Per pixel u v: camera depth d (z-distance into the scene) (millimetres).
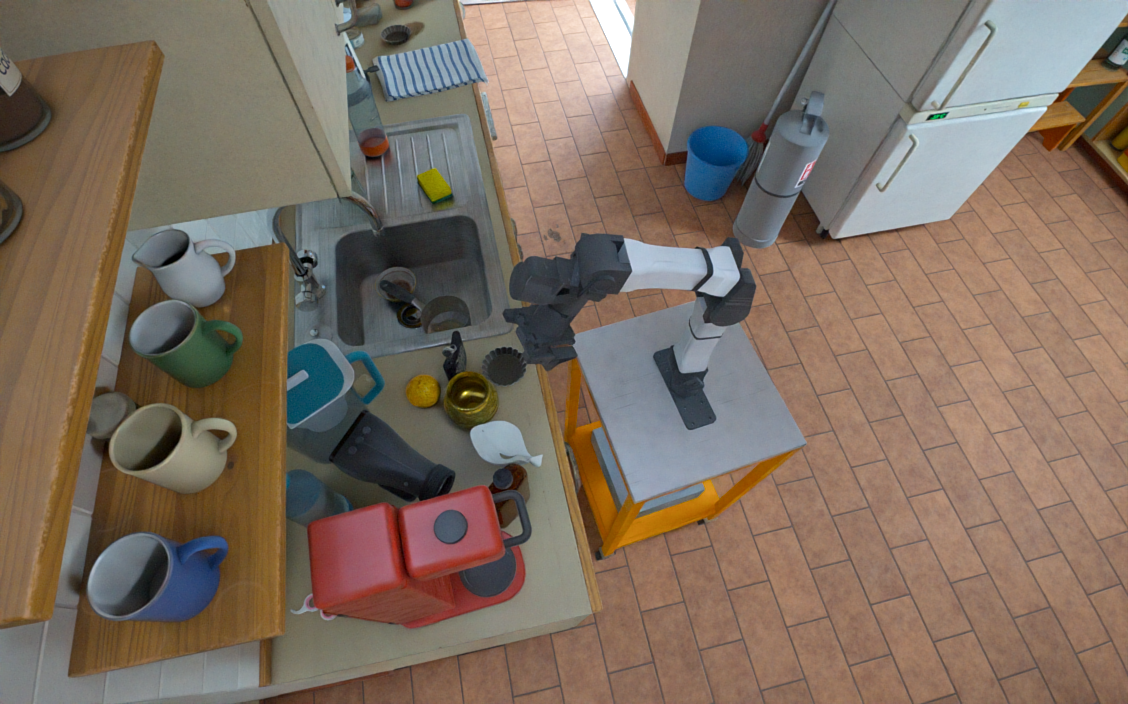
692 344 1030
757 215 2384
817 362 2253
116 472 656
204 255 733
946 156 2104
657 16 2509
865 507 1969
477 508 684
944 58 1715
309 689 1634
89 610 582
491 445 1092
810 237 2573
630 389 1257
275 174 758
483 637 977
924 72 1801
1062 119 2673
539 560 1041
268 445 673
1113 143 2741
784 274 2469
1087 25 1670
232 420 689
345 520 664
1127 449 2064
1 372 365
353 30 1801
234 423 687
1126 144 2701
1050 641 1749
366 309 1515
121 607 531
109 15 547
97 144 473
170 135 674
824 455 2062
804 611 1803
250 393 707
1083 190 2728
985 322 2346
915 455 2060
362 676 1653
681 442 1195
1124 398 2169
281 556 616
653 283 826
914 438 2093
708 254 834
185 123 665
